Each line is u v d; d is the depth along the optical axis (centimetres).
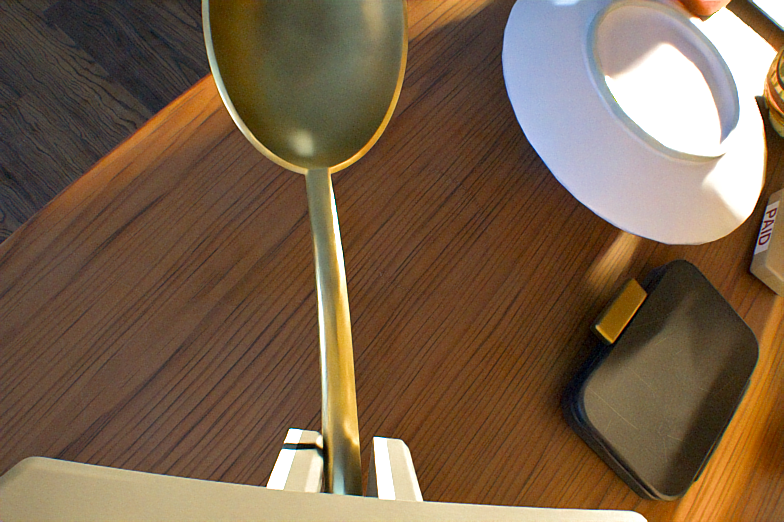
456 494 24.6
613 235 31.0
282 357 24.3
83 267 23.0
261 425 23.2
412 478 11.7
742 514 28.3
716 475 28.5
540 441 26.4
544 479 25.9
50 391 21.3
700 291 29.1
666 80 27.9
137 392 22.3
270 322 24.6
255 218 25.7
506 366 27.0
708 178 26.9
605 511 8.2
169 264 24.1
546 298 28.6
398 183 28.2
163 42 108.8
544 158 26.0
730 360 28.4
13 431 20.5
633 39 28.1
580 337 28.6
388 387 25.2
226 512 7.0
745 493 28.7
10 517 6.0
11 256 22.3
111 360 22.3
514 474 25.6
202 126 26.2
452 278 27.5
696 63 29.0
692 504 27.6
